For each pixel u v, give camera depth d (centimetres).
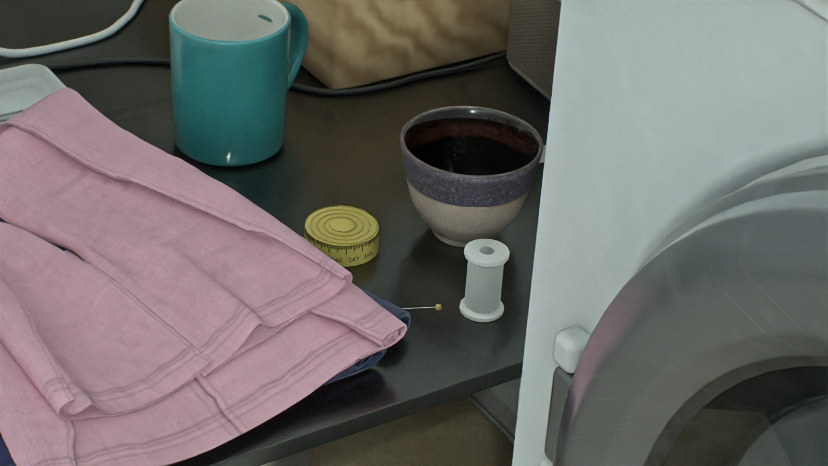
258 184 130.2
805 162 73.9
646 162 81.2
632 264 83.9
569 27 83.6
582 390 82.0
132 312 112.0
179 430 106.1
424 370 113.8
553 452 90.9
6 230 118.7
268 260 114.8
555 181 87.5
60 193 121.7
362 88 141.3
